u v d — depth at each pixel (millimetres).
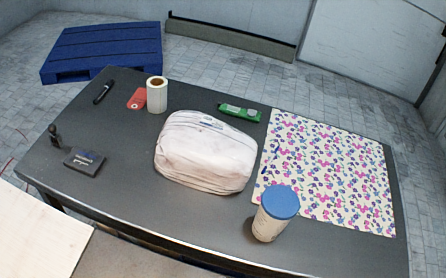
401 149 2399
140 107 915
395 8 2385
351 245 683
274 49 3007
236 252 632
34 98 2066
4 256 484
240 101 1021
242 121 948
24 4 2961
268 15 3016
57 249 543
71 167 695
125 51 2470
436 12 2220
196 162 667
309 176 828
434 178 2205
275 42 3028
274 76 2824
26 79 2229
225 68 2773
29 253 513
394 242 703
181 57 2801
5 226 536
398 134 2558
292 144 910
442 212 1926
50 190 647
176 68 2644
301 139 934
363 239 700
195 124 702
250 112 942
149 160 773
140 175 734
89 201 649
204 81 2559
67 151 739
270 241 665
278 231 617
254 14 3047
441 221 1856
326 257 652
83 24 3142
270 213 563
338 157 906
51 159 708
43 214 591
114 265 555
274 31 3138
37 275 485
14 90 2096
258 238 656
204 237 646
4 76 2218
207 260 808
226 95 1032
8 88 2103
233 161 663
